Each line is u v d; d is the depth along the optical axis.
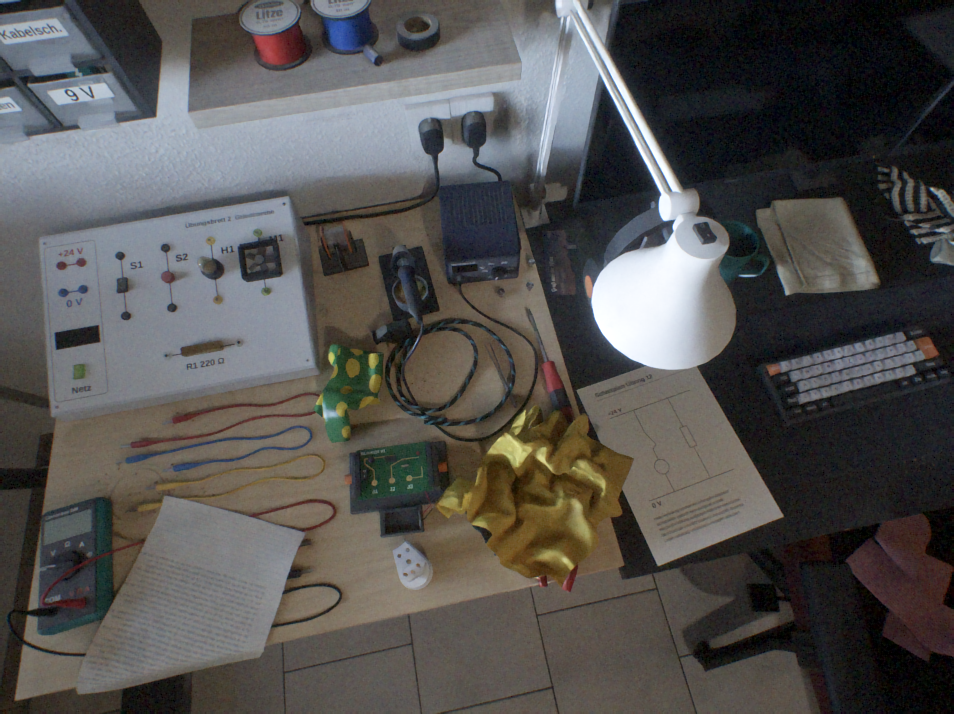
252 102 0.569
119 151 0.771
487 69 0.589
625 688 1.324
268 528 0.721
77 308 0.793
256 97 0.572
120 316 0.793
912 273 0.951
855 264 0.940
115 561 0.709
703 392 0.857
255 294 0.807
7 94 0.598
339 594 0.685
